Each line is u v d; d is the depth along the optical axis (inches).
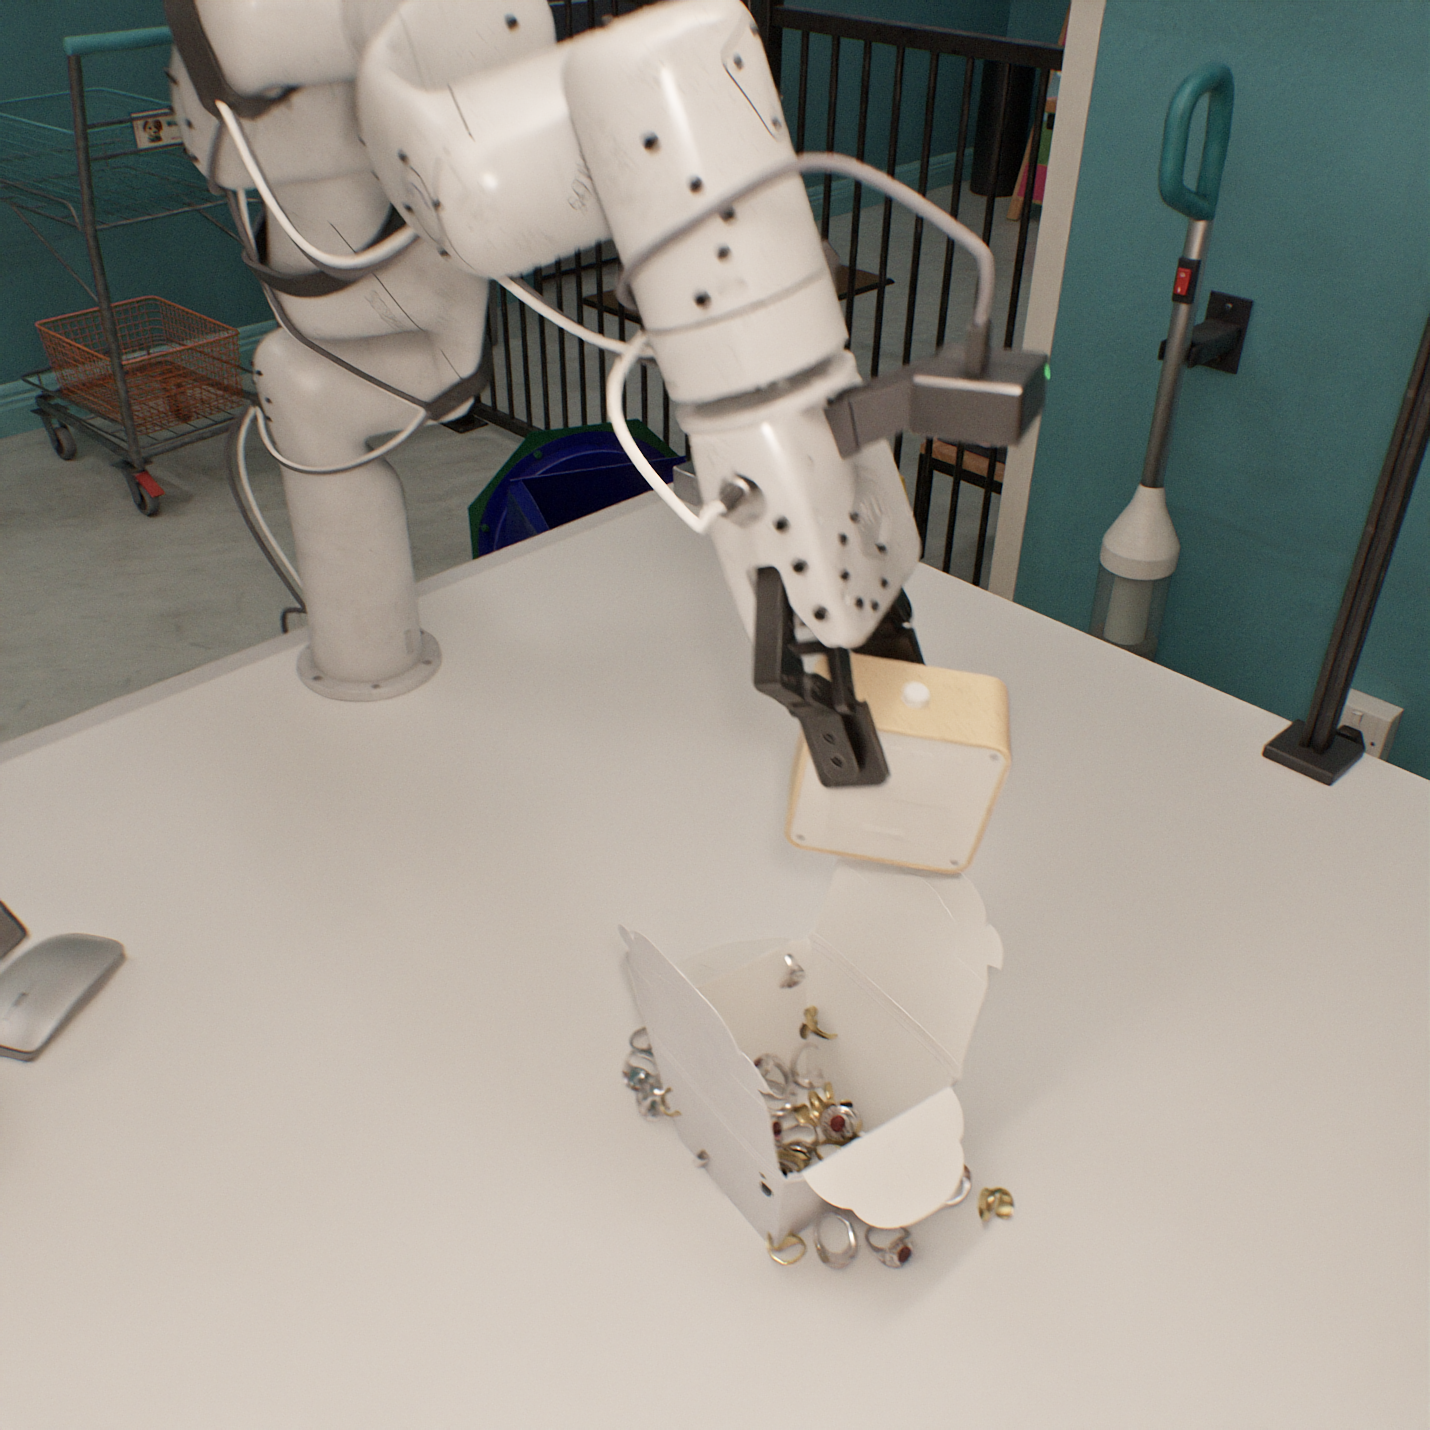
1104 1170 32.45
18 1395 27.67
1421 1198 31.99
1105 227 76.22
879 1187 28.10
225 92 28.53
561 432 98.54
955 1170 28.78
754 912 39.59
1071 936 38.98
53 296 134.05
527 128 21.44
